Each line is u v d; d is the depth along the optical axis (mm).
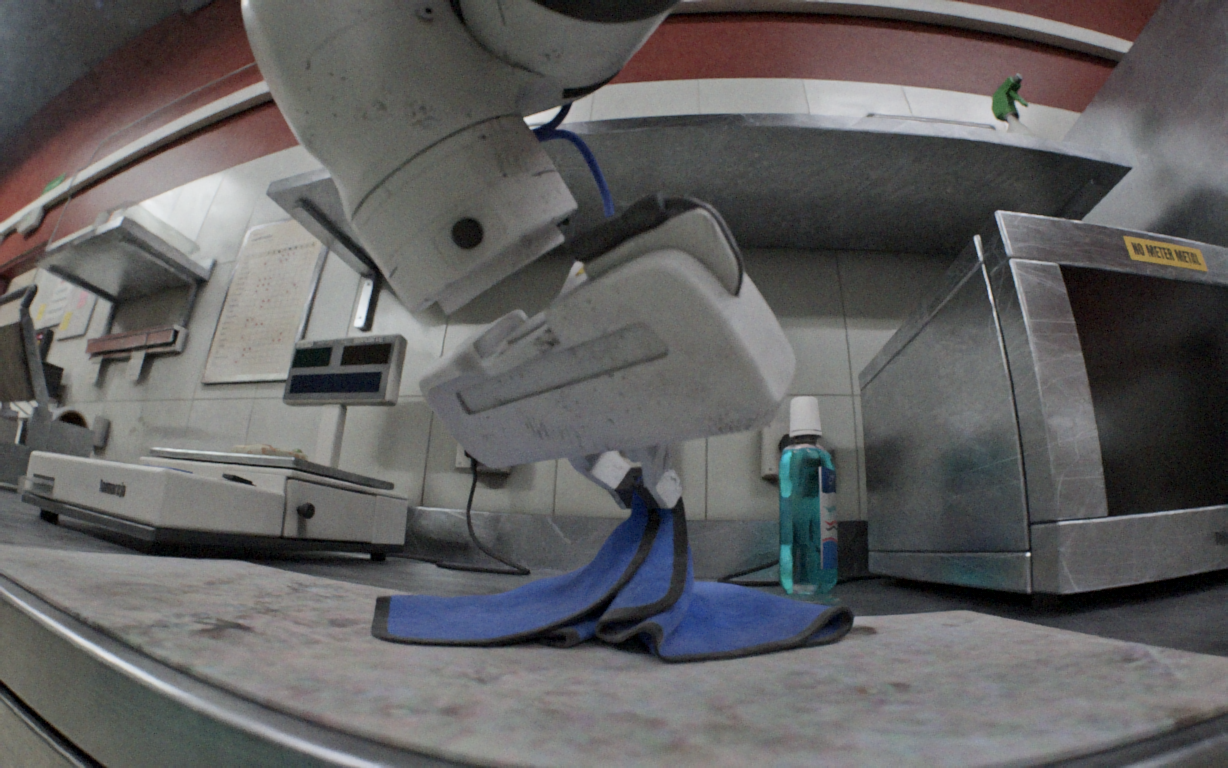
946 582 382
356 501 574
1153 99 508
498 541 777
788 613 246
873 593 458
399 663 153
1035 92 938
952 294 382
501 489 824
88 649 96
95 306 1180
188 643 121
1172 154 500
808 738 105
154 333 1009
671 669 177
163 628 128
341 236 846
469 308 929
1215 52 363
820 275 858
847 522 718
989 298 321
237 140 1271
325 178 685
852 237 823
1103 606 237
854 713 120
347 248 868
